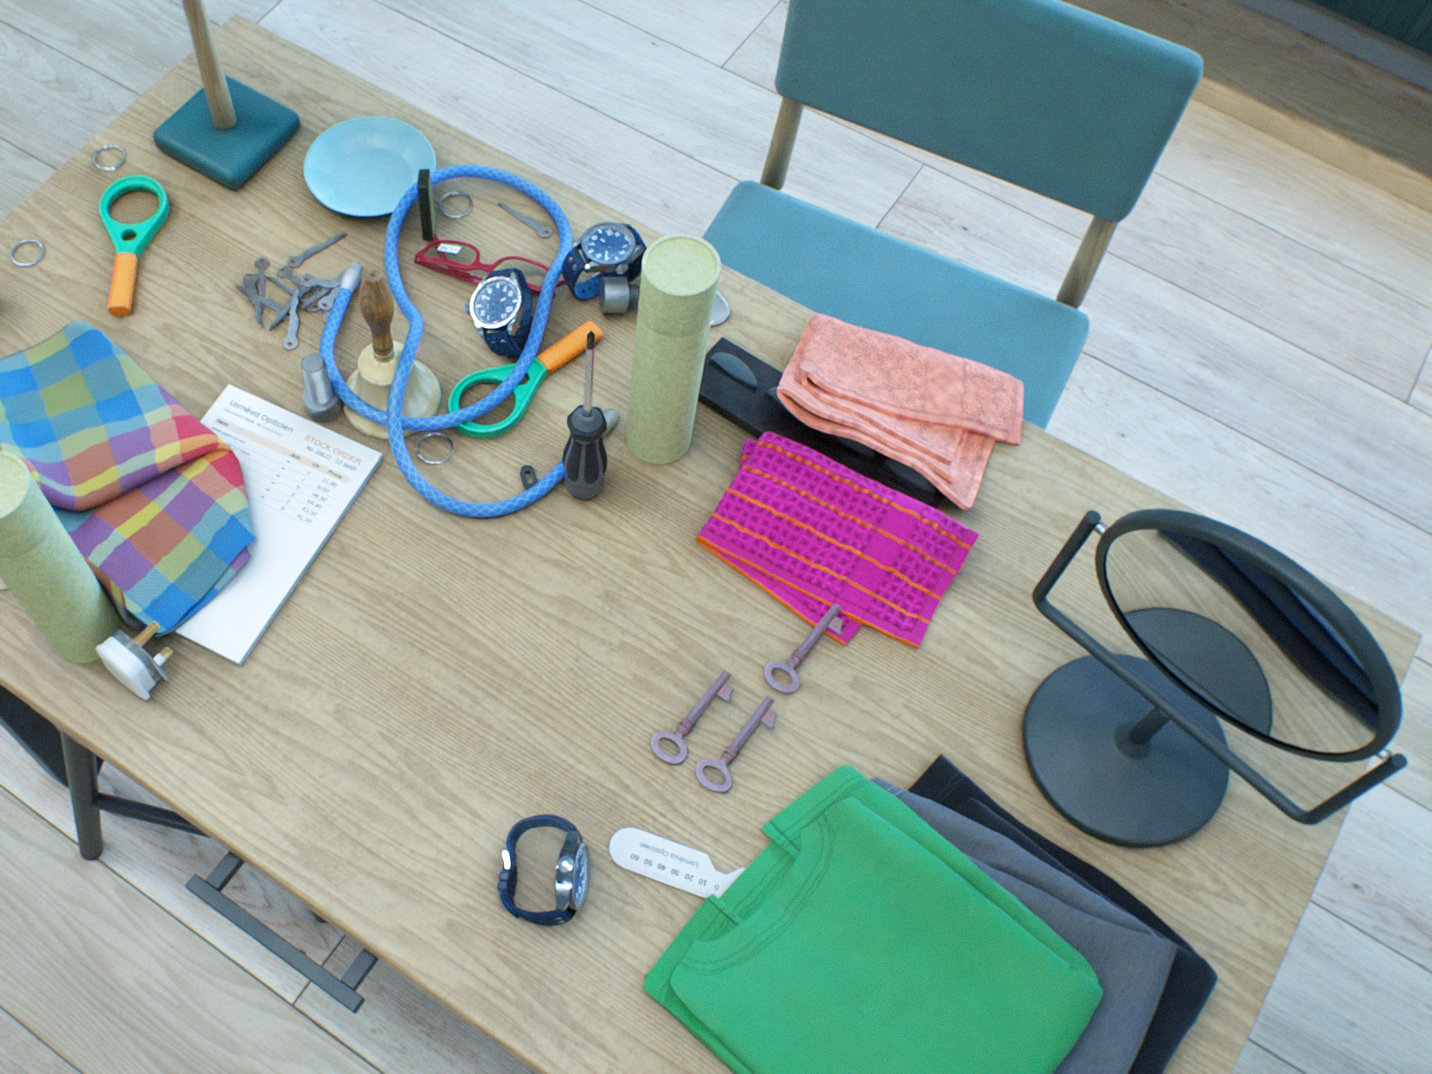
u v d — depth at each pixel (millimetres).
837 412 1116
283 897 1732
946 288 1579
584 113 2342
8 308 1219
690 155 2298
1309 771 1022
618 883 985
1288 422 2057
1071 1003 903
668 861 990
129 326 1210
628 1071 927
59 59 2404
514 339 1191
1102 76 1308
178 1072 1636
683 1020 932
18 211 1270
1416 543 1963
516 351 1162
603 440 1156
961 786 1005
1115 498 1130
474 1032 1658
